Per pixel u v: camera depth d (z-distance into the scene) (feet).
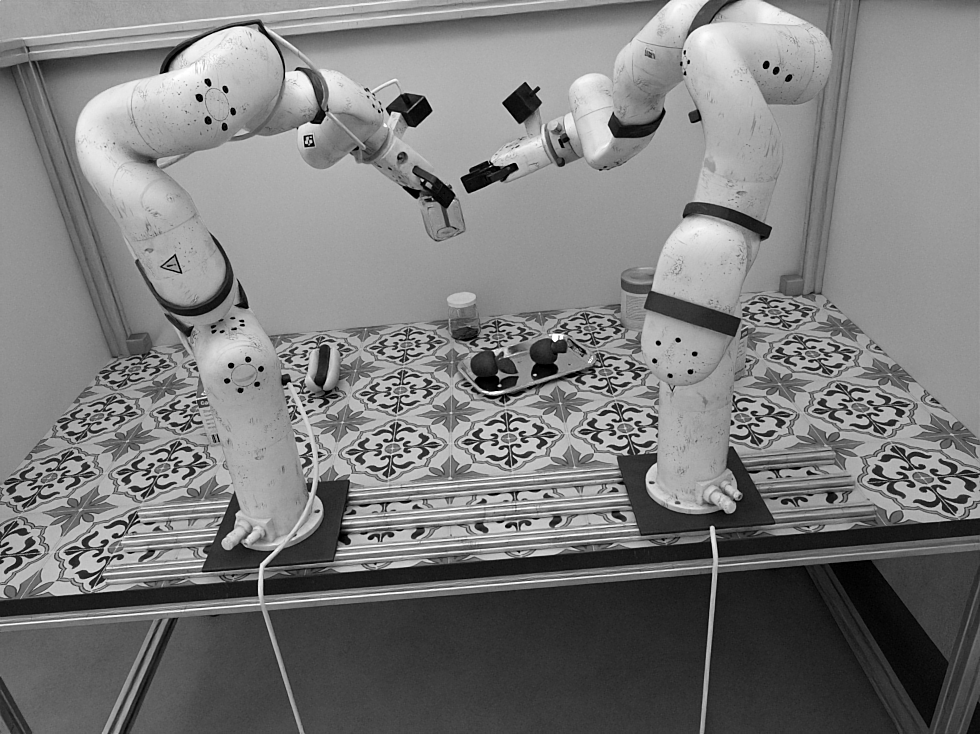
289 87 3.335
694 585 6.675
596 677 5.923
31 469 4.364
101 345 5.476
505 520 3.613
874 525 3.368
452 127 5.034
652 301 2.816
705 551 3.399
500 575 3.433
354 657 6.299
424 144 5.081
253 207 5.251
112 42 4.642
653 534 3.335
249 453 3.245
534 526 3.560
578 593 6.711
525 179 5.210
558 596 6.701
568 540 3.413
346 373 5.071
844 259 5.122
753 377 4.574
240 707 5.959
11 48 4.474
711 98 2.623
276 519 3.423
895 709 4.635
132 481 4.170
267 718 5.850
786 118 5.063
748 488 3.533
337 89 3.456
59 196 5.047
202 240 2.866
